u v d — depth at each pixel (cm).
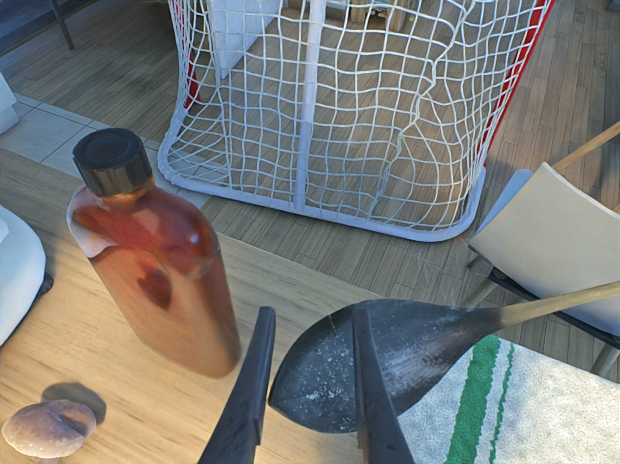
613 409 34.3
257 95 214.5
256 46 243.1
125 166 20.3
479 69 234.3
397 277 150.7
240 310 39.4
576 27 266.4
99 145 20.6
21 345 36.9
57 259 42.3
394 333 15.5
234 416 10.4
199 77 222.8
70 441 29.2
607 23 270.7
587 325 93.7
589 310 81.8
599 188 180.3
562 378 35.7
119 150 20.6
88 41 241.8
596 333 93.0
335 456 32.2
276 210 168.3
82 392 34.6
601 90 224.9
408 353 15.5
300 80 223.5
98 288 40.5
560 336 138.5
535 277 85.2
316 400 13.2
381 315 15.0
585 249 70.7
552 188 69.4
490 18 270.8
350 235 161.6
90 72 223.1
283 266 42.5
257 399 10.8
